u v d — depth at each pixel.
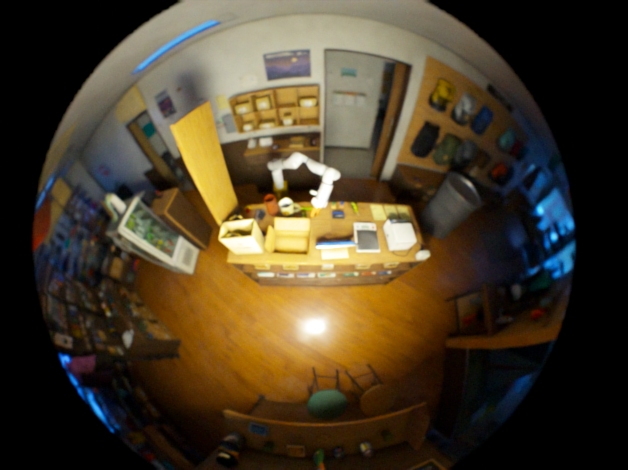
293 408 1.018
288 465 0.270
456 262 1.763
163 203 1.335
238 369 1.367
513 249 1.644
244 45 0.714
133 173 1.954
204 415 0.974
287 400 1.187
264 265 1.218
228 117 1.491
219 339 1.535
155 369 1.206
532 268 1.096
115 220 0.839
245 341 1.534
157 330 1.326
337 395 0.792
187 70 0.790
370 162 2.826
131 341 0.771
